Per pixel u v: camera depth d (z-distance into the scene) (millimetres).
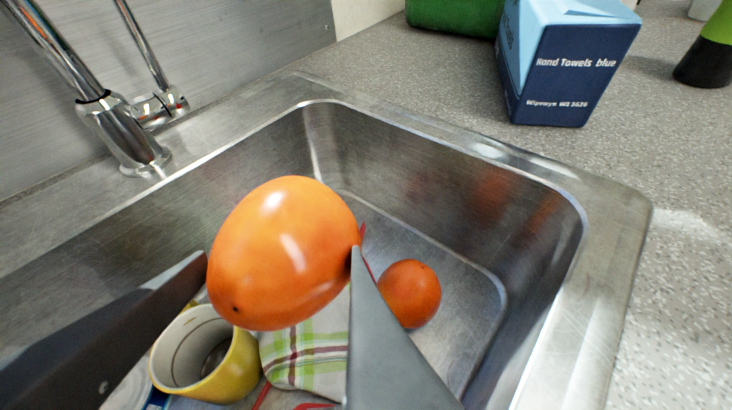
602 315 201
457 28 536
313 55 536
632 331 197
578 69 299
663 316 203
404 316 326
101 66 331
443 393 64
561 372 182
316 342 328
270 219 125
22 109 301
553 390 176
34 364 74
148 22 345
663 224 252
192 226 367
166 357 292
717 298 209
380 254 445
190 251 378
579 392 173
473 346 353
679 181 283
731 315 201
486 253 399
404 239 461
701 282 217
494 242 378
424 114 380
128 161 318
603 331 194
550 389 176
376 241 461
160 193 323
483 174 331
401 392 64
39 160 326
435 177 380
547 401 172
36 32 235
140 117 307
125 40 337
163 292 112
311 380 304
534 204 311
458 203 380
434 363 343
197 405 329
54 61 250
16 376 71
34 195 315
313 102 424
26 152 316
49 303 287
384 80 456
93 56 323
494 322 370
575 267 227
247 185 405
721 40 354
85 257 294
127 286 336
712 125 337
